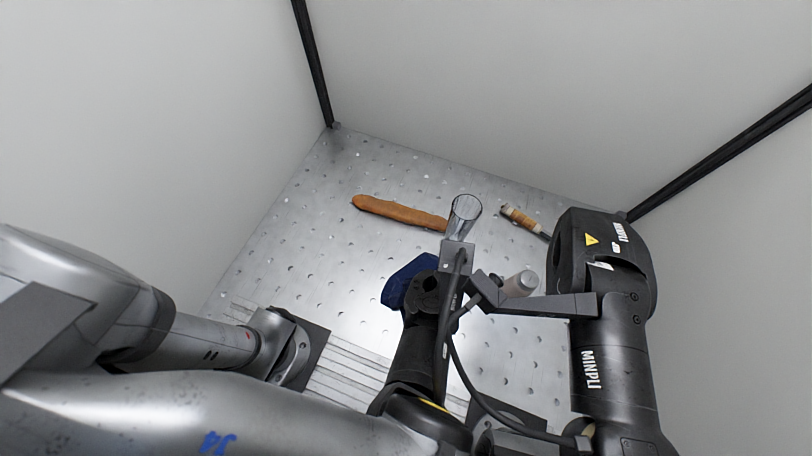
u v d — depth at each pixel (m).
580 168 0.673
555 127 0.608
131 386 0.107
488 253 0.689
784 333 0.358
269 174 0.674
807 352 0.332
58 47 0.294
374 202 0.709
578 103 0.549
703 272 0.493
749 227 0.444
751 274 0.418
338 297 0.630
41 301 0.110
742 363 0.391
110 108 0.351
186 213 0.499
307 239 0.688
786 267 0.380
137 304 0.144
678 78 0.460
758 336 0.384
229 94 0.501
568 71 0.508
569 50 0.481
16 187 0.299
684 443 0.428
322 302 0.624
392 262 0.670
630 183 0.659
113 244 0.405
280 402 0.135
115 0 0.322
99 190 0.368
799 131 0.421
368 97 0.720
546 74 0.525
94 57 0.322
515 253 0.692
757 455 0.343
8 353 0.097
